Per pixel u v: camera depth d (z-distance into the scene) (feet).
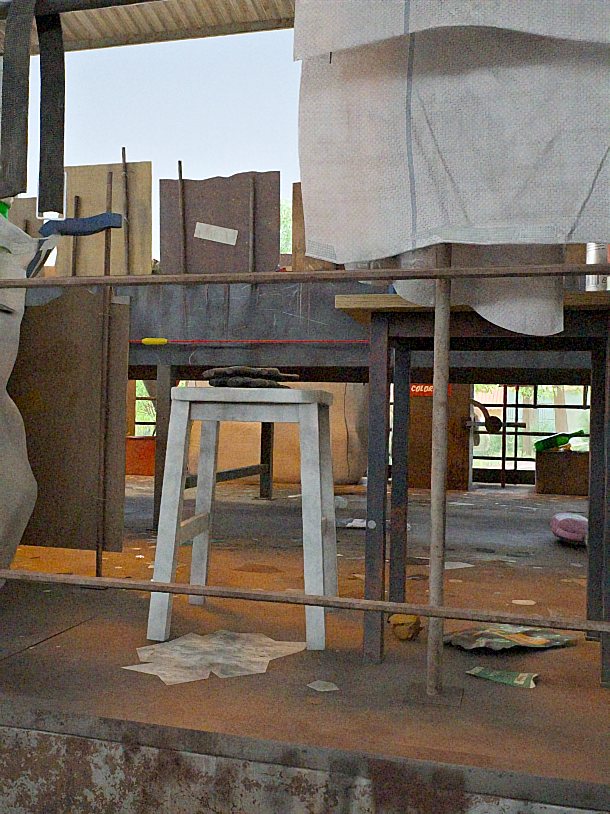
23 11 3.733
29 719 3.582
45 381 6.258
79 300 6.191
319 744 3.253
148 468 16.728
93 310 6.159
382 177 3.554
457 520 10.588
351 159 3.568
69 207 9.120
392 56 3.535
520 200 3.351
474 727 3.470
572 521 8.679
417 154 3.533
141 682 3.947
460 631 4.901
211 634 4.822
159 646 4.550
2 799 3.607
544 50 3.336
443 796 3.104
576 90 3.298
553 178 3.312
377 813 3.170
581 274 3.083
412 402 15.162
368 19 3.357
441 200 3.489
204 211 8.691
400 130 3.546
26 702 3.640
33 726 3.576
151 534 8.684
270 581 6.417
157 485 8.967
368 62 3.542
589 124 3.278
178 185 8.754
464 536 9.151
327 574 5.453
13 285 3.719
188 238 8.754
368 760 3.186
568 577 6.881
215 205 8.656
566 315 4.133
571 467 14.650
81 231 5.976
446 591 6.203
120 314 6.100
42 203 3.994
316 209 3.599
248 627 5.014
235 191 8.591
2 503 5.011
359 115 3.557
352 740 3.301
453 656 4.506
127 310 6.086
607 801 2.955
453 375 10.021
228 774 3.333
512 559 7.708
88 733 3.506
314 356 8.519
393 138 3.548
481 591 6.234
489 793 3.065
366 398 15.807
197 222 8.714
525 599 5.988
